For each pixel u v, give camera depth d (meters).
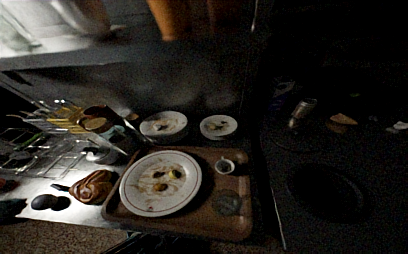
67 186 0.515
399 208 0.367
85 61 0.255
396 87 1.048
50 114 0.615
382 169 0.444
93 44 0.253
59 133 0.755
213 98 0.604
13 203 0.307
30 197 0.498
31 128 2.220
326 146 0.527
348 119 0.557
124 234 1.053
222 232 0.341
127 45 0.223
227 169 0.470
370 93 0.728
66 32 0.407
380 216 0.359
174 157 0.518
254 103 0.772
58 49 0.252
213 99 0.610
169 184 0.452
